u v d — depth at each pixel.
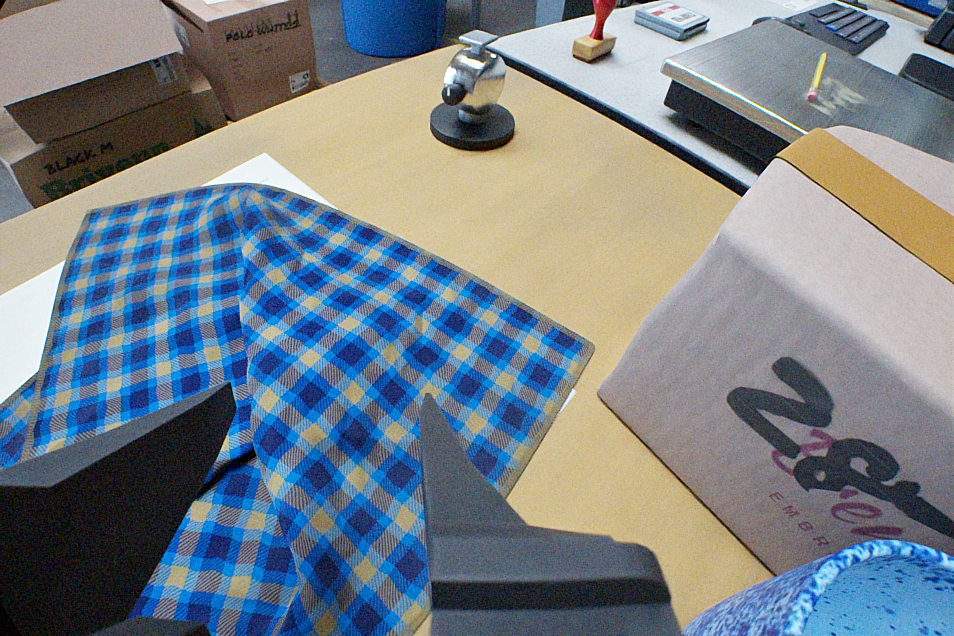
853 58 0.461
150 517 0.088
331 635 0.136
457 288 0.247
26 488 0.061
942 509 0.102
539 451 0.198
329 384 0.190
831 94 0.370
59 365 0.189
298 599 0.132
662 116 0.401
